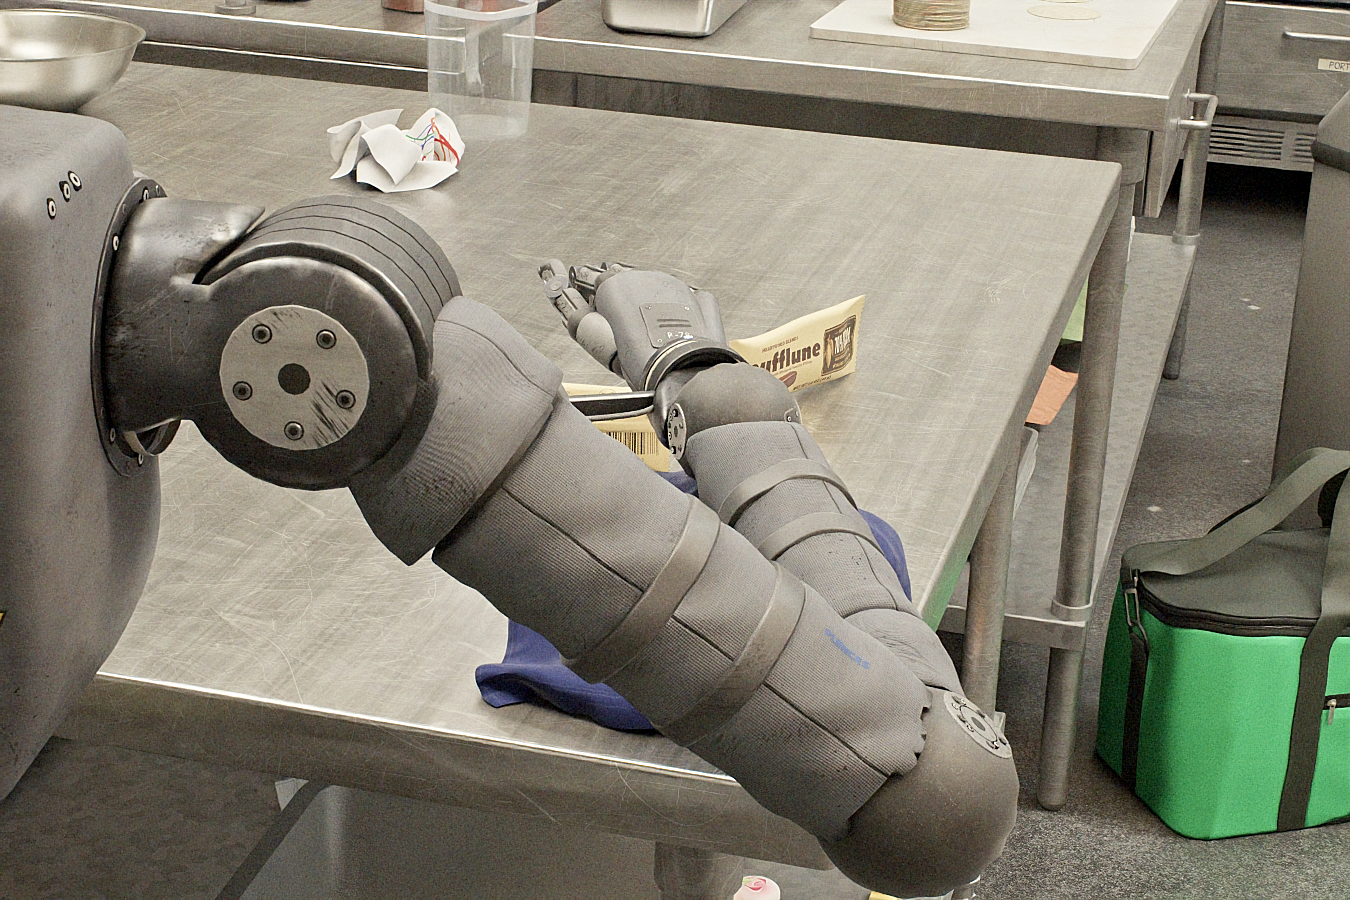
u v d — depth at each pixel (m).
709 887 1.342
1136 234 4.476
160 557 1.487
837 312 1.808
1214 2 3.286
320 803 2.112
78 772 2.494
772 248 2.164
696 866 1.337
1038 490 3.271
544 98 2.836
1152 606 2.955
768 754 1.044
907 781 1.053
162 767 2.510
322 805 2.115
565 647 1.038
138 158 2.368
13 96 2.438
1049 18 2.941
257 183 2.300
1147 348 3.856
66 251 0.938
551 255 2.117
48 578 0.955
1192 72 3.175
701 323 1.458
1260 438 4.244
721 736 1.043
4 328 0.914
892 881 1.068
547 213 2.242
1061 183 2.417
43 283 0.918
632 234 2.188
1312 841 2.942
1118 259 2.729
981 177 2.427
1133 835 2.938
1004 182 2.412
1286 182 5.927
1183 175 4.391
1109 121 2.647
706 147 2.498
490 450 0.991
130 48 2.499
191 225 1.000
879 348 1.915
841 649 1.052
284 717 1.315
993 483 1.735
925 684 1.113
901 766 1.048
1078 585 2.870
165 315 0.980
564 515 1.008
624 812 1.278
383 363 0.979
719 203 2.298
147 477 1.065
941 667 1.136
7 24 2.617
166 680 1.334
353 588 1.455
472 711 1.313
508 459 0.995
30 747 0.988
